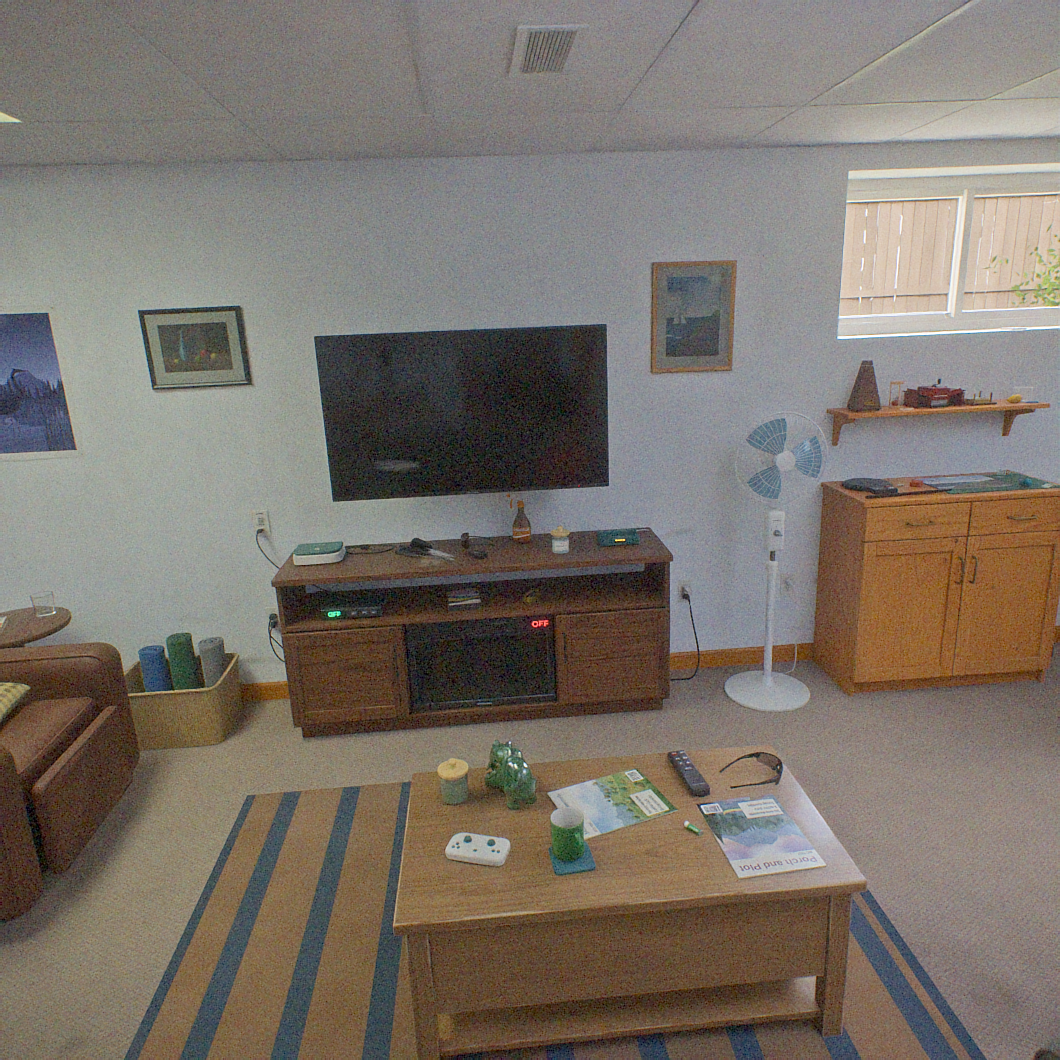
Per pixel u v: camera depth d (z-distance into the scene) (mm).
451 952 1723
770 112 2603
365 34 1738
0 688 2604
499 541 3439
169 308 3157
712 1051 1837
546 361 2979
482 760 3066
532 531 3534
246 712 3525
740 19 1742
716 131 2850
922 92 2444
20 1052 1922
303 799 2859
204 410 3274
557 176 3146
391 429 2999
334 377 2930
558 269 3241
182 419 3277
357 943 2193
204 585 3474
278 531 3437
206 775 3047
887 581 3296
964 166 3268
